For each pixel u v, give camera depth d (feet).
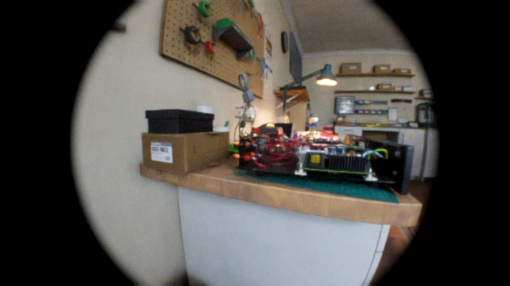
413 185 7.062
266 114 4.788
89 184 1.030
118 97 1.221
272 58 5.043
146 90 1.456
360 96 9.912
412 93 8.475
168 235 1.760
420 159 7.435
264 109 4.599
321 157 0.898
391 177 0.835
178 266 1.886
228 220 1.443
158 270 1.599
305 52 10.677
